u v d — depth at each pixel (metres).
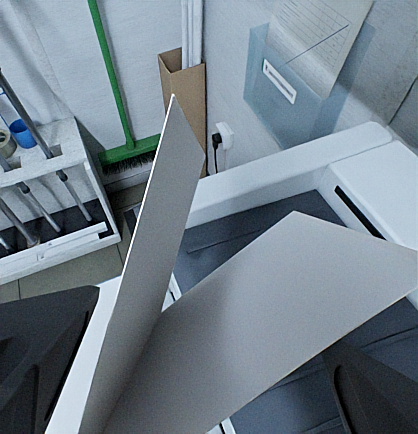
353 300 0.097
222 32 0.959
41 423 0.081
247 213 0.422
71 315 0.093
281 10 0.660
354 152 0.416
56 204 1.546
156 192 0.108
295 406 0.304
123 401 0.159
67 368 0.097
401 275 0.092
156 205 0.115
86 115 1.272
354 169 0.401
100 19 0.993
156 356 0.182
